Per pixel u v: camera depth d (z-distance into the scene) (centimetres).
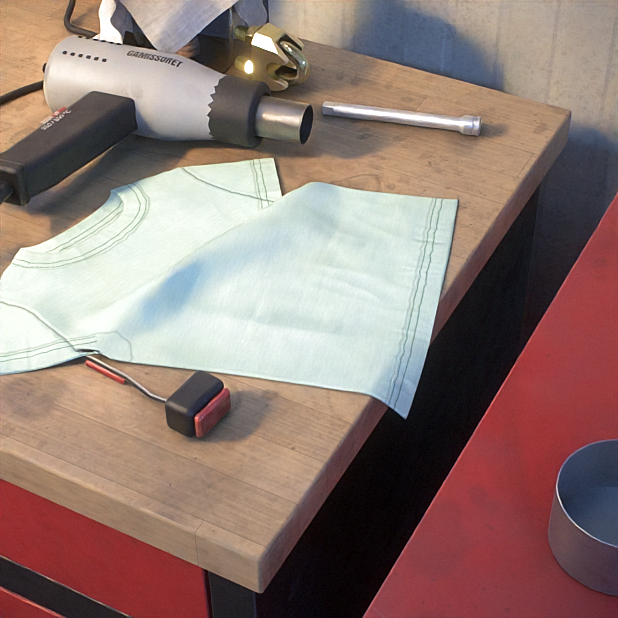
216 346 100.9
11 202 110.8
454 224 111.9
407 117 121.8
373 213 112.8
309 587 105.0
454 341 120.9
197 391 93.5
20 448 93.7
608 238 107.4
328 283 106.1
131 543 97.4
